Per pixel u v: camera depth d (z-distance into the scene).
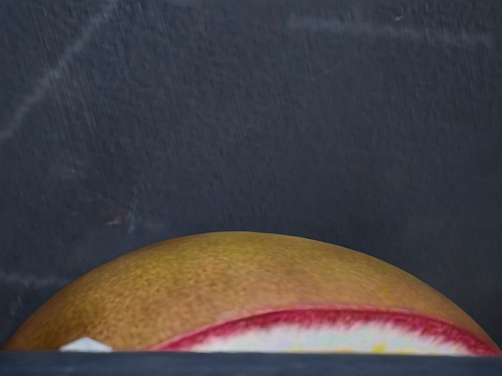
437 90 0.137
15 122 0.131
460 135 0.139
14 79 0.129
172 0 0.129
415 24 0.134
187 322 0.101
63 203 0.134
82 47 0.129
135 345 0.099
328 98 0.135
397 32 0.134
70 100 0.131
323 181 0.138
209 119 0.134
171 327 0.100
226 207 0.138
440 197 0.141
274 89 0.134
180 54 0.131
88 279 0.110
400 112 0.137
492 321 0.148
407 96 0.137
